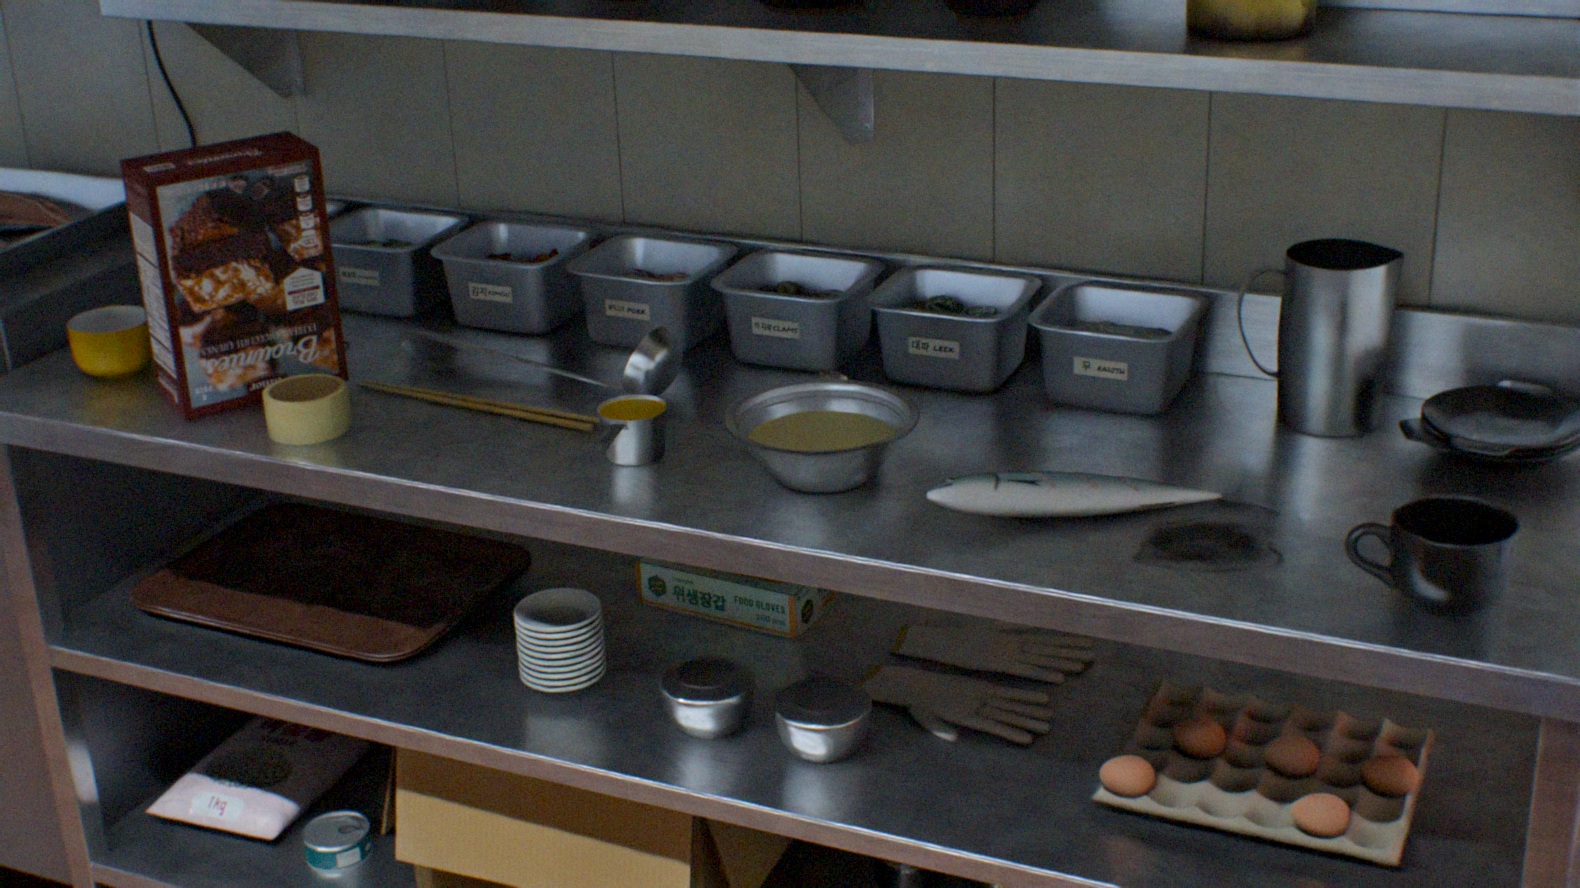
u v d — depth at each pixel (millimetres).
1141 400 2202
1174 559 1899
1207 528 1957
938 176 2408
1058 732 2250
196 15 2436
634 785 2199
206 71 2808
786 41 2126
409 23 2313
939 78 2362
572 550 2713
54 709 2553
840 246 2498
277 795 2688
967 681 2332
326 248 2330
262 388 2340
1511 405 2144
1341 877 1987
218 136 2842
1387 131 2172
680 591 2523
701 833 2345
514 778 2404
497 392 2349
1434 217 2185
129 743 2766
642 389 2273
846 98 2379
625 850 2362
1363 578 1852
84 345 2400
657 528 2014
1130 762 2083
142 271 2300
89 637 2533
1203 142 2260
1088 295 2325
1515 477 2041
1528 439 2073
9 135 3006
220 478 2239
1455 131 2142
